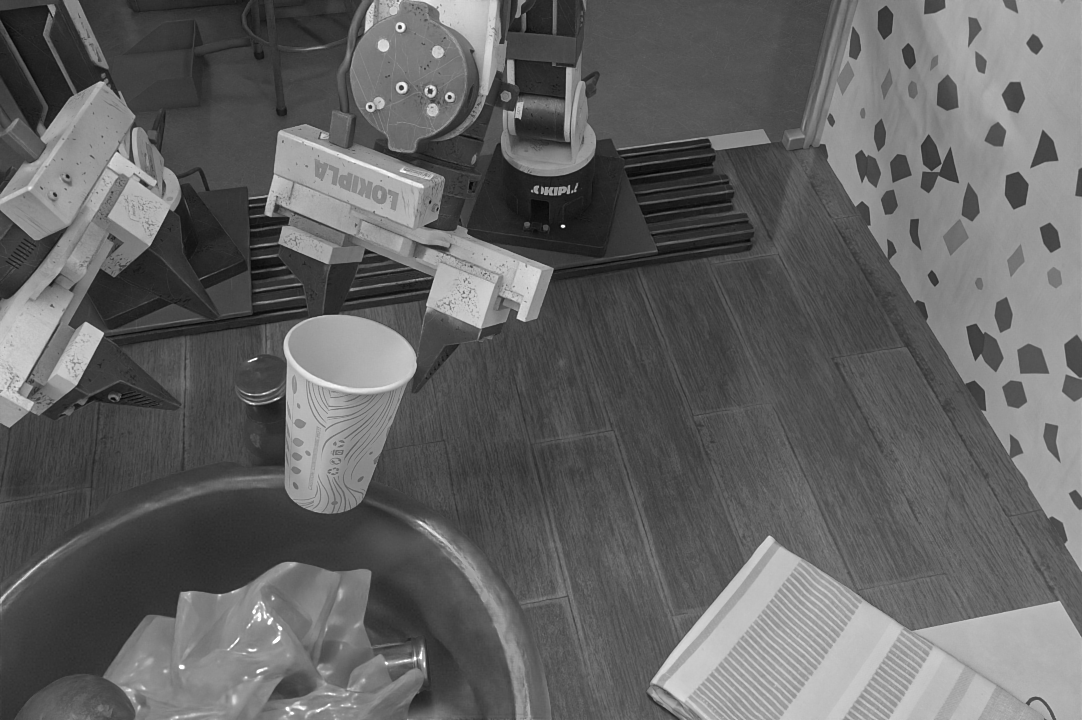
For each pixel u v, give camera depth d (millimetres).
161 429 911
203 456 892
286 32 2716
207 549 744
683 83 2567
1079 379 785
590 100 2521
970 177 884
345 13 2776
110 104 513
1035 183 799
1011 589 810
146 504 699
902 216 1010
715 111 2492
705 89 2551
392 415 615
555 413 923
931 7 903
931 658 760
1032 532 843
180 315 952
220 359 965
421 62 503
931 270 972
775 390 940
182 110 2493
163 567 736
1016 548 834
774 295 1019
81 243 533
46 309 527
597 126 2453
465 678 739
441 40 499
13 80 760
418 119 509
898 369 957
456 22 535
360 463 621
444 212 588
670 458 891
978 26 840
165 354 969
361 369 652
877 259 1053
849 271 1041
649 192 1078
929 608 799
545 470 883
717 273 1039
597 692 755
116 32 2713
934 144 932
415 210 511
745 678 747
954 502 862
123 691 626
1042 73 771
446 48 500
